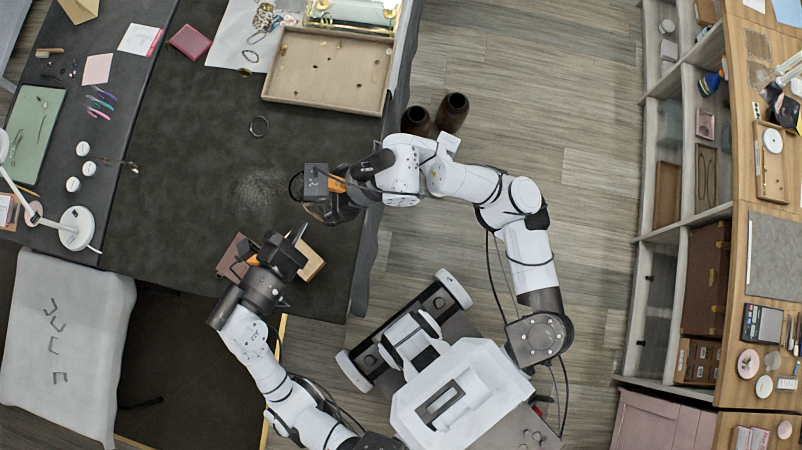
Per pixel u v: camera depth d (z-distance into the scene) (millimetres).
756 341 1283
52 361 1455
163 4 1498
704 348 1681
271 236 1018
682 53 1913
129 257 1346
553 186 2316
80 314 1487
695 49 1789
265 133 1406
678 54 2327
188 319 2197
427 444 913
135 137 1412
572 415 2126
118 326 1513
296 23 1478
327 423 1040
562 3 2500
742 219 1373
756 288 1328
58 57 1469
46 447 2057
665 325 2080
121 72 1453
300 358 2171
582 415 2126
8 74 2440
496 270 2245
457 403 833
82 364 1456
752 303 1305
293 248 1048
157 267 1342
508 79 2412
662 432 1627
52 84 1450
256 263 1071
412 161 898
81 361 1458
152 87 1442
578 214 2292
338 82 1436
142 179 1388
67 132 1416
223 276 1339
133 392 2128
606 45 2457
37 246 1348
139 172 1392
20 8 2266
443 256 2256
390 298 2221
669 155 2224
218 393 2138
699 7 1911
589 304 2218
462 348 985
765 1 1531
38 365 1450
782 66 1423
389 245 2263
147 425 2101
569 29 2470
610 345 2183
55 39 1484
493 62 2428
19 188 1383
